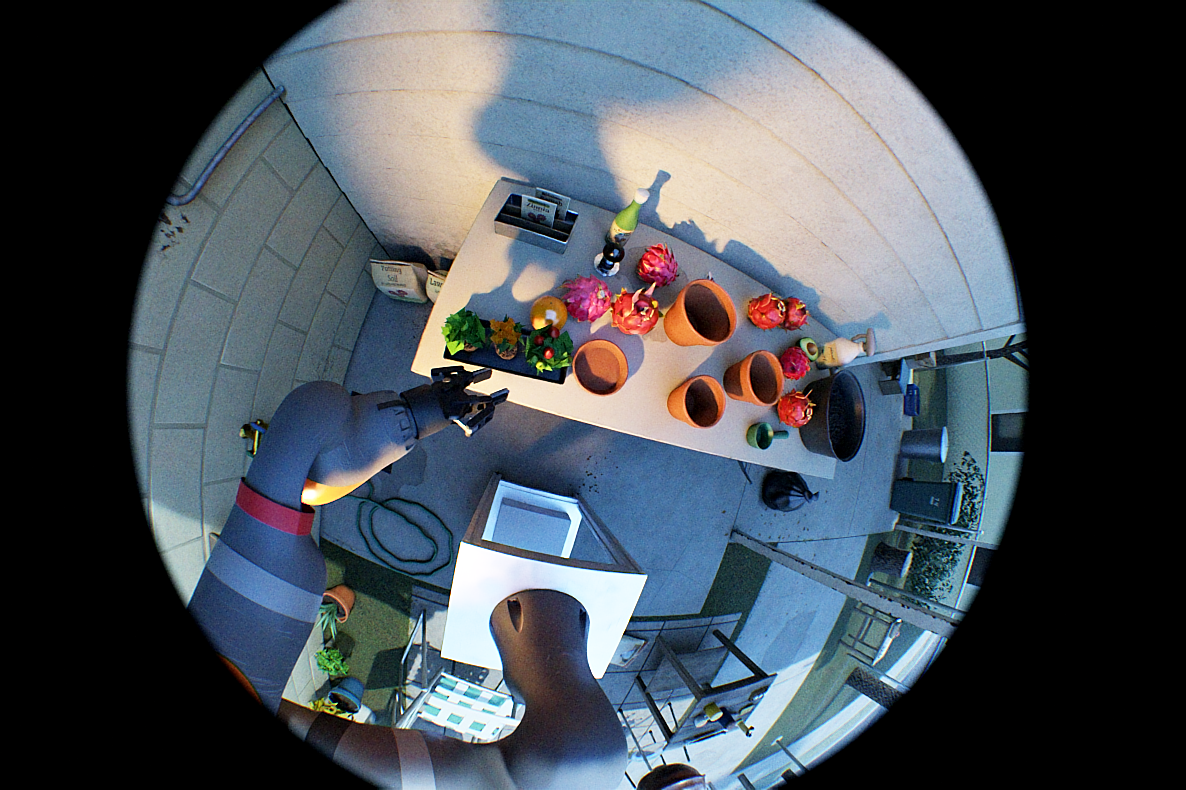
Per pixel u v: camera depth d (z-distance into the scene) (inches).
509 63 12.69
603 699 10.23
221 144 7.80
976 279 10.45
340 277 37.81
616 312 23.27
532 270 25.42
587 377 25.01
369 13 6.21
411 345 51.82
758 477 63.65
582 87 14.45
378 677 38.96
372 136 19.66
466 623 19.74
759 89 10.35
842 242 19.33
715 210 23.73
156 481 8.23
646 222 29.06
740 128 14.15
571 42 10.61
